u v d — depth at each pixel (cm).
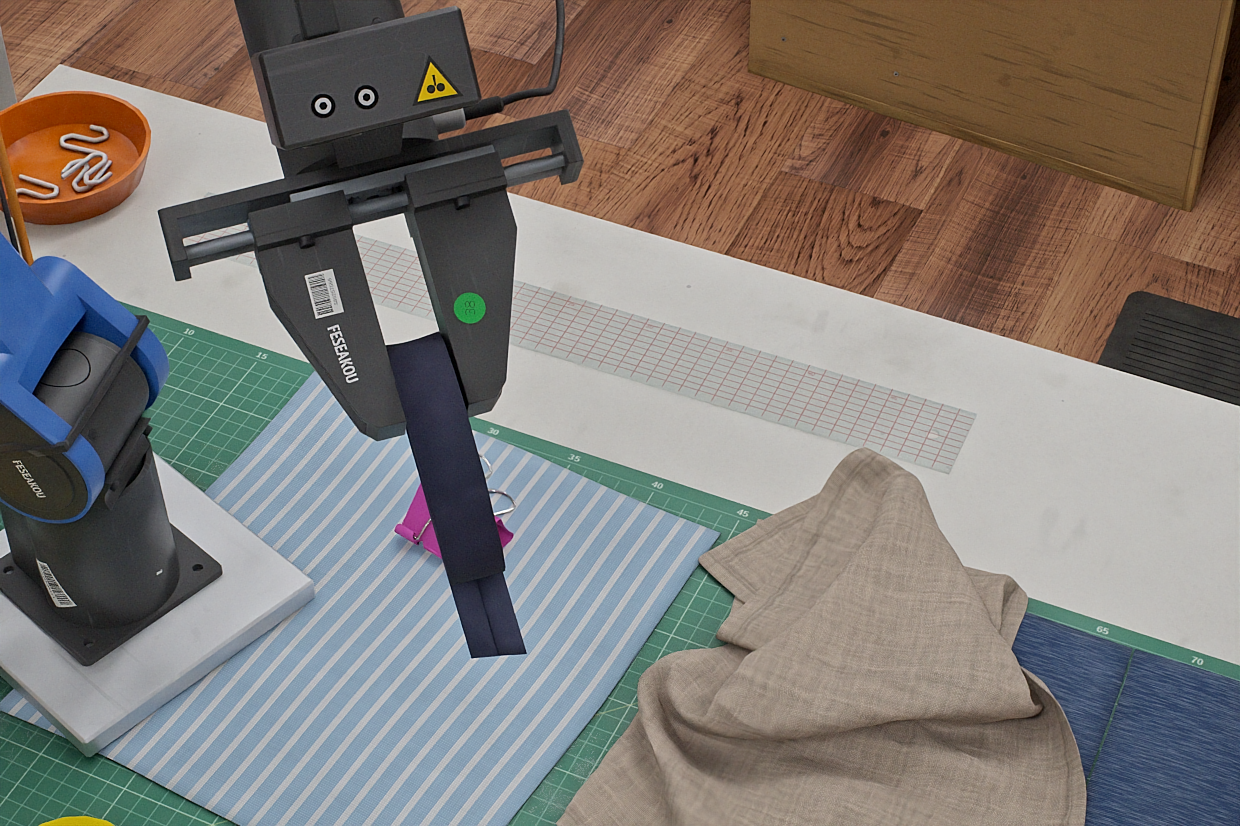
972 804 109.8
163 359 112.4
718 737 112.9
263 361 133.3
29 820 110.2
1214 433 128.5
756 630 115.5
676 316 136.0
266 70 72.4
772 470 126.9
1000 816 109.3
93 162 146.6
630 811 109.9
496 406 130.8
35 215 142.0
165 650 115.8
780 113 301.8
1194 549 122.2
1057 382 131.6
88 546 112.2
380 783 111.5
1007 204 287.9
